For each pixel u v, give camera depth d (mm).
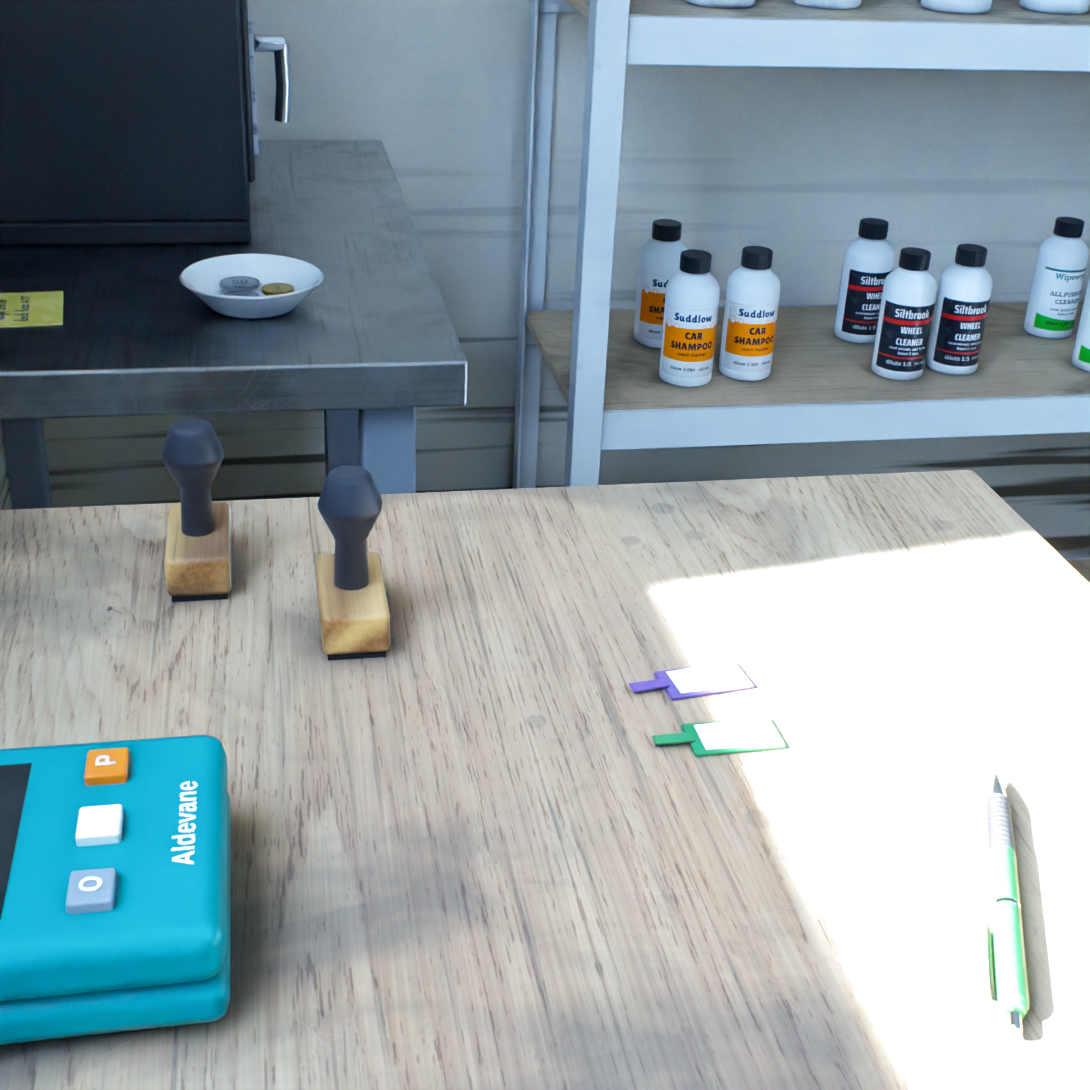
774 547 774
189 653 656
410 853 542
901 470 2114
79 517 767
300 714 618
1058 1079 461
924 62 1473
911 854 556
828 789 589
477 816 563
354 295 1171
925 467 2119
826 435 1647
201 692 629
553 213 1842
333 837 548
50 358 1019
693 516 802
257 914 510
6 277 1170
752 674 663
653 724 624
